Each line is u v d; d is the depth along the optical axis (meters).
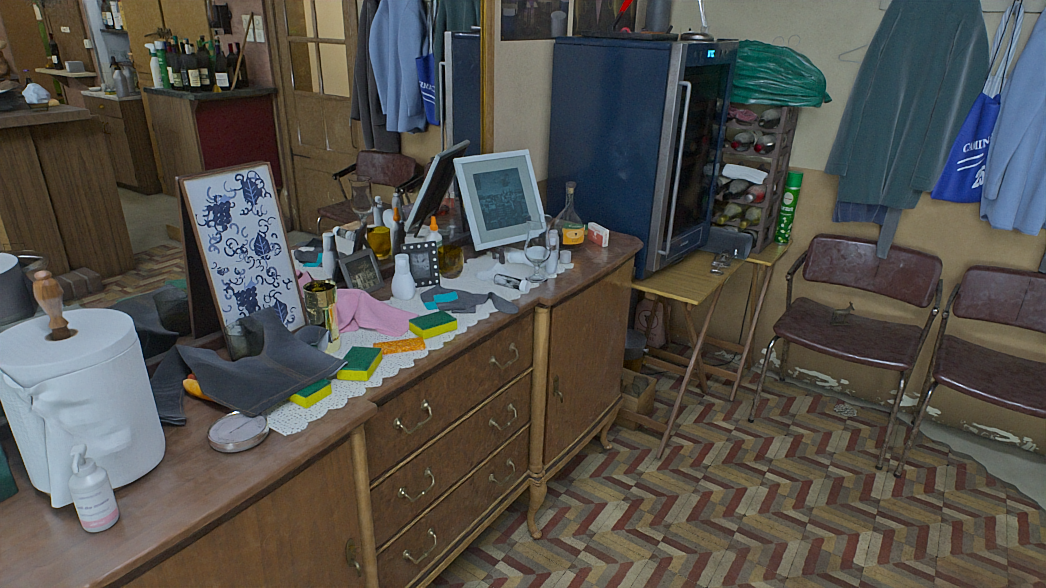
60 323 0.967
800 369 3.169
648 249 2.348
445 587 1.988
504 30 2.134
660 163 2.210
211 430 1.151
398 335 1.543
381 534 1.496
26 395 0.905
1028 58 2.208
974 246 2.578
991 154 2.406
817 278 2.845
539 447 2.022
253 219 1.436
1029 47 2.206
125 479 1.027
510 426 1.891
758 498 2.394
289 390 1.251
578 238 2.110
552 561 2.094
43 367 0.902
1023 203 2.362
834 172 2.622
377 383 1.347
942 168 2.467
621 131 2.271
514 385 1.845
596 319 2.104
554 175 2.526
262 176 1.444
